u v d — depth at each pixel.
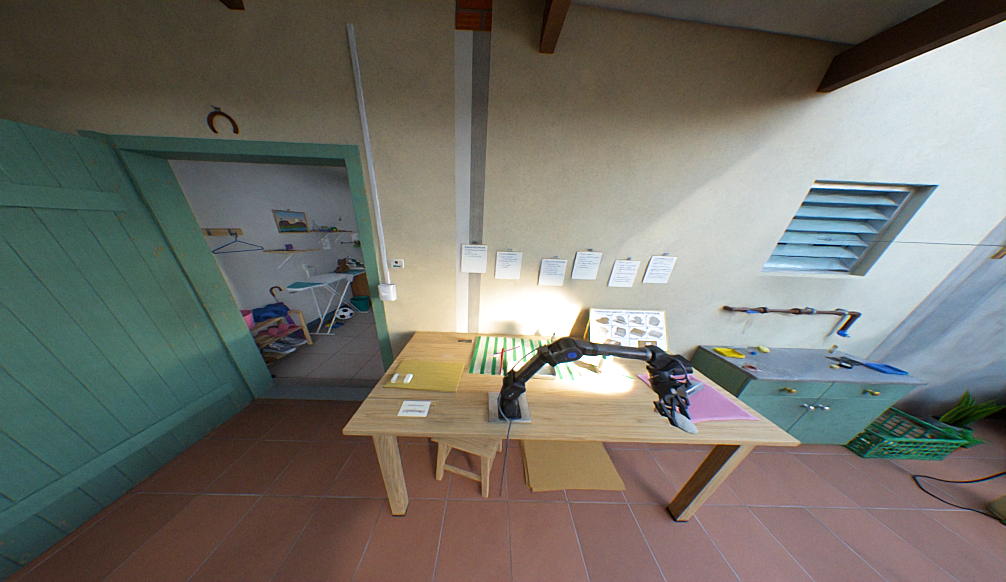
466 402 0.861
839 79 0.867
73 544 0.915
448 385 0.936
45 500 0.873
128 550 0.905
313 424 1.502
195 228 1.288
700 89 0.928
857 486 1.249
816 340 1.467
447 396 0.888
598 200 1.109
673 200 1.109
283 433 1.430
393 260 1.224
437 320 1.407
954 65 0.895
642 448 1.423
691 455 1.390
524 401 0.862
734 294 1.327
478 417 0.795
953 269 1.258
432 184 1.080
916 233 1.175
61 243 0.881
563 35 0.860
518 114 0.964
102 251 0.975
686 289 1.314
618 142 1.007
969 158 1.031
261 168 2.110
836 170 1.052
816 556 0.964
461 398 0.880
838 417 1.311
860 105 0.949
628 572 0.898
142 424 1.121
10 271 0.791
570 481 1.206
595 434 0.745
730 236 1.183
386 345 1.476
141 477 1.129
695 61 0.891
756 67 0.899
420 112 0.962
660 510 1.105
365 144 1.002
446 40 0.867
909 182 1.073
